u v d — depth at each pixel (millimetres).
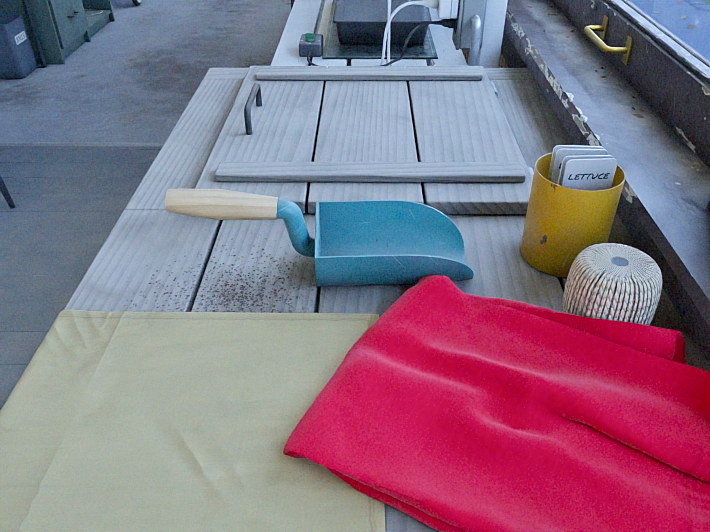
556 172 612
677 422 460
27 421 485
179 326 573
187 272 642
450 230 657
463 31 1158
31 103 3283
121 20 4555
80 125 3053
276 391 509
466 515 393
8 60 3512
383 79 1029
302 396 505
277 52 1406
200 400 502
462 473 434
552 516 404
